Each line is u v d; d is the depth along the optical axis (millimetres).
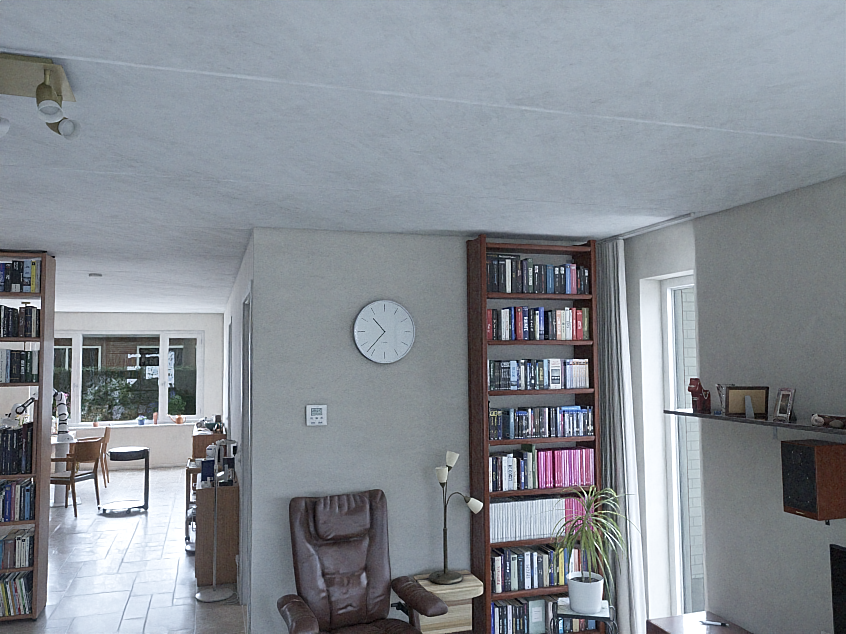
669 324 4549
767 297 3526
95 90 2054
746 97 2155
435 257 4531
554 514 4404
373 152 2693
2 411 11063
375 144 2592
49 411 5189
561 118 2327
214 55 1822
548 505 4398
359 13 1606
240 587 5153
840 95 2149
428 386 4463
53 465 11233
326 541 3932
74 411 11435
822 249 3215
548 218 4018
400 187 3252
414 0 1549
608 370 4606
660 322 4600
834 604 2922
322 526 3880
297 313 4237
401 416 4396
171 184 3162
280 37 1722
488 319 4364
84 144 2567
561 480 4436
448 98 2151
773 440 3481
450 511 4456
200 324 12047
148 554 6500
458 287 4567
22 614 4860
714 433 3884
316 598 3764
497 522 4286
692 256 4074
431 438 4447
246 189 3266
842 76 2002
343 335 4315
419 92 2087
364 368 4343
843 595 2881
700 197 3519
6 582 4840
